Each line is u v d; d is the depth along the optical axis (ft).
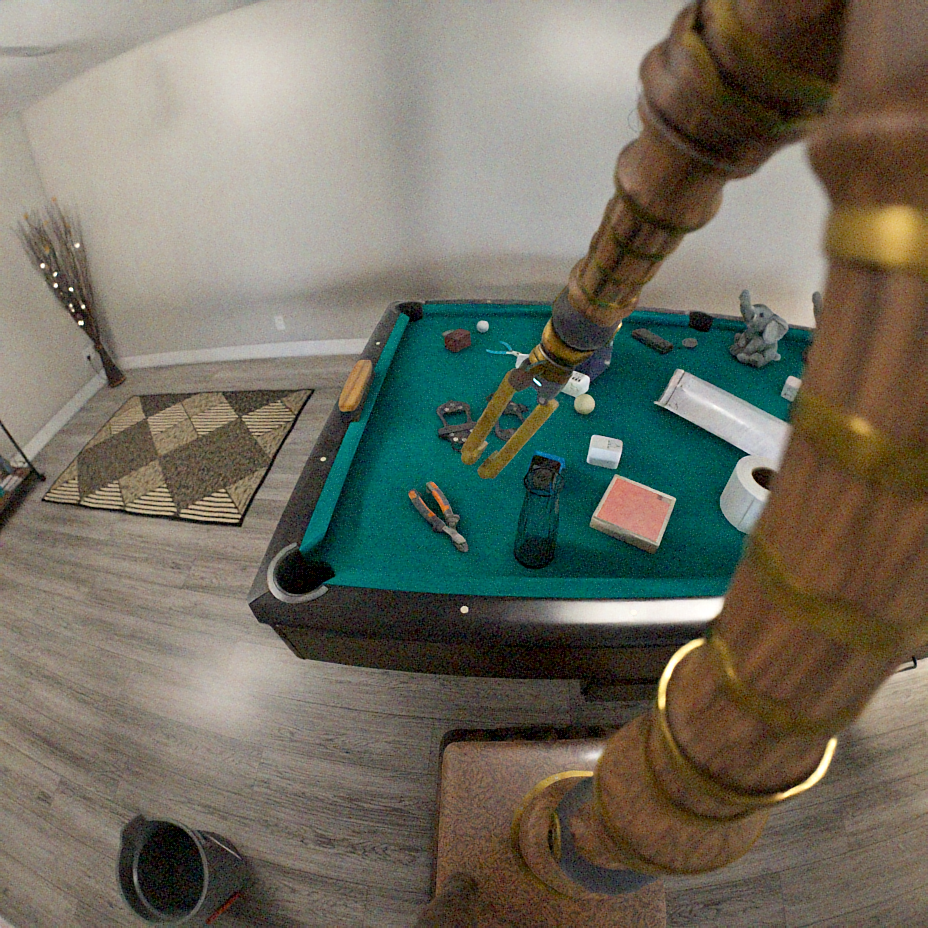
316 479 3.156
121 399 9.318
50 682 4.101
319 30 5.212
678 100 0.559
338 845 3.170
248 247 8.205
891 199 0.222
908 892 1.959
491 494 3.158
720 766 0.538
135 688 4.224
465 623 2.292
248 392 8.923
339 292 8.903
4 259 6.271
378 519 3.026
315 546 2.792
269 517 6.301
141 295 9.000
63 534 6.061
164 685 4.298
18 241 6.521
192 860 2.872
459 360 4.589
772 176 6.131
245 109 6.174
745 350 4.445
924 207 0.198
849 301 0.307
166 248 8.164
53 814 2.898
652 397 3.989
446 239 7.967
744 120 0.491
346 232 7.962
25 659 4.281
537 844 1.410
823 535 0.365
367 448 3.592
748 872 2.611
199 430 8.009
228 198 7.431
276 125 6.435
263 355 10.087
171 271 8.572
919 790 2.632
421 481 3.284
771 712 0.456
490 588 2.441
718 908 2.428
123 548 5.858
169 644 4.712
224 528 6.155
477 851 1.703
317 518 2.875
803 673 0.414
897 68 0.170
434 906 0.838
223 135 6.503
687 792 0.621
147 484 6.901
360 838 3.233
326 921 2.612
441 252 8.163
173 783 3.455
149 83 5.569
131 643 4.675
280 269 8.561
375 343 4.706
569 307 1.724
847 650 0.357
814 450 0.382
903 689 3.527
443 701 4.289
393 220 7.755
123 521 6.285
